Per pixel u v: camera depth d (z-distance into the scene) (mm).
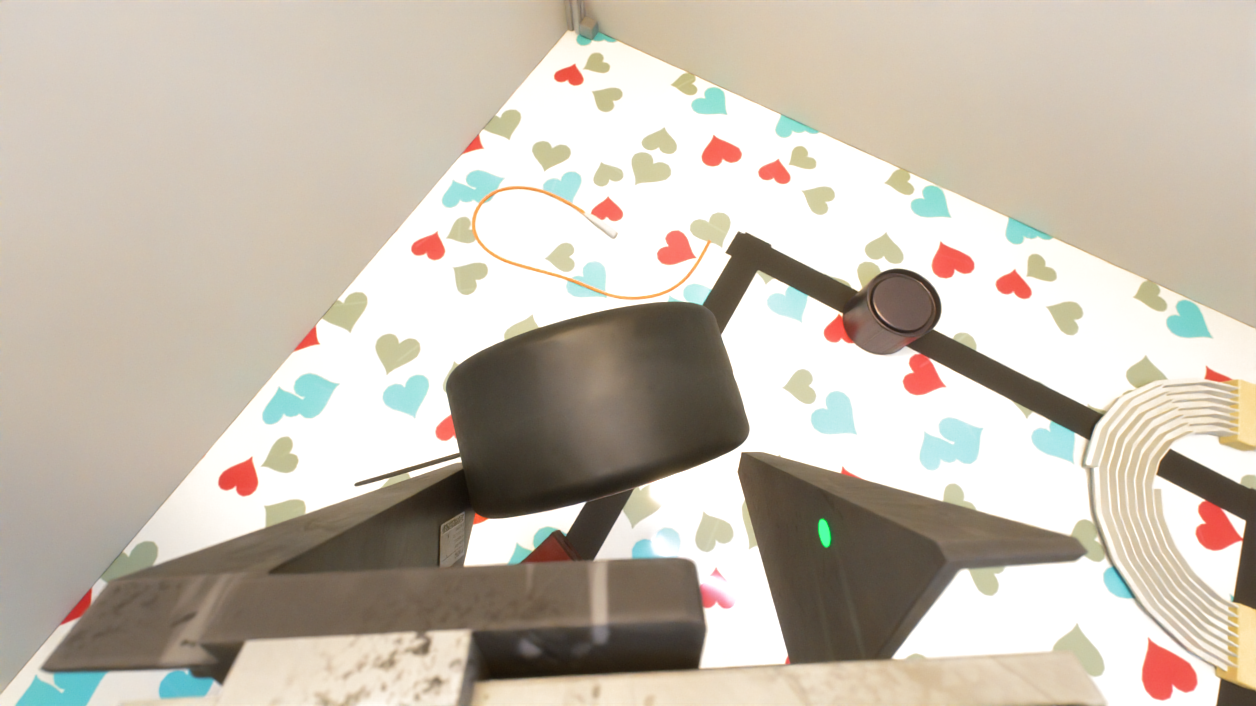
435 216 595
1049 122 494
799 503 110
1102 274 581
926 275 577
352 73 438
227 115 366
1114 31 412
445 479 125
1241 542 487
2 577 387
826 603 98
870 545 80
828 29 530
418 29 476
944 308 564
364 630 51
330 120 442
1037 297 570
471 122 611
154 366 411
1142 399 522
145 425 430
